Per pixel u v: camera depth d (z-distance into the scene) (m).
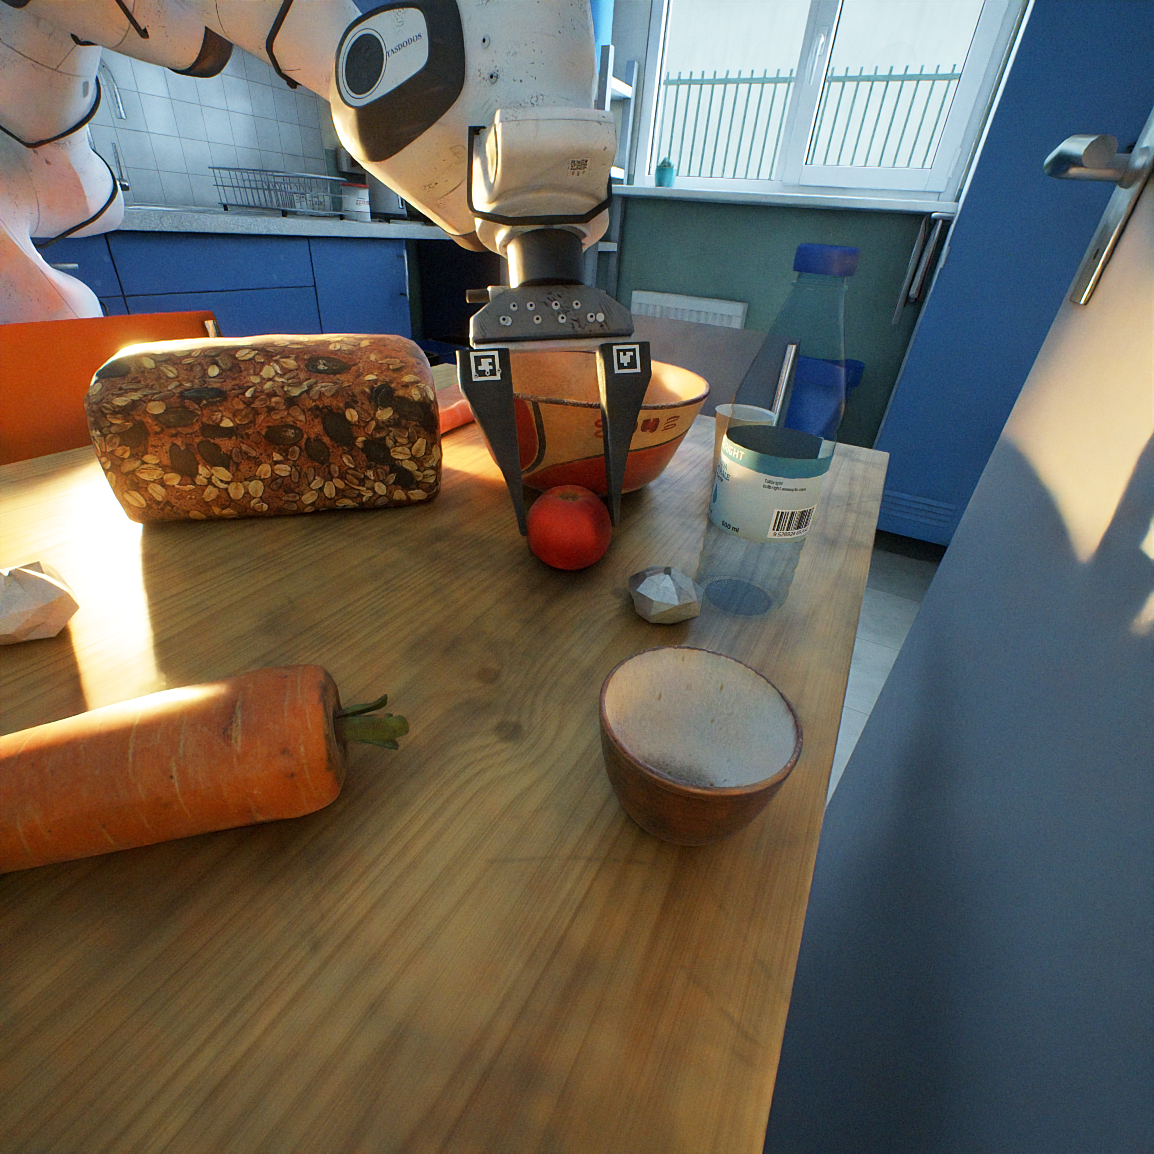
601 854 0.233
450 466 0.581
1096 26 1.351
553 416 0.443
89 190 0.712
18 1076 0.163
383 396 0.436
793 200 2.027
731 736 0.256
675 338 0.970
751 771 0.242
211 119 1.990
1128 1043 0.193
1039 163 1.489
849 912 0.577
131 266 1.440
